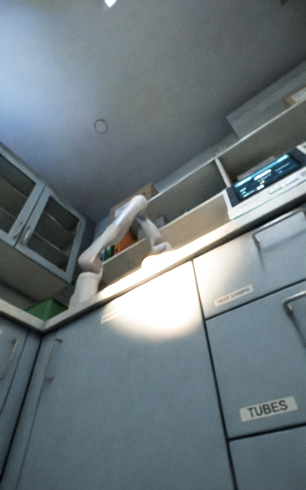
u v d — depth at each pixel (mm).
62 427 725
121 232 1336
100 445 623
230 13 1758
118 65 1930
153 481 509
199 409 535
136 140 2298
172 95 2073
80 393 758
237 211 967
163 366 644
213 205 1427
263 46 1883
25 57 1881
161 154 2389
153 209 1866
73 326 973
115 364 742
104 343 819
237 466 445
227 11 1750
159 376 635
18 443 791
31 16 1736
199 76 1993
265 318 562
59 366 886
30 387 915
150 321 757
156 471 516
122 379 696
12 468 747
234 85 2041
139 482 523
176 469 497
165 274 835
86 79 1982
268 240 673
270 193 916
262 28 1815
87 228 2713
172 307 737
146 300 818
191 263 794
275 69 1979
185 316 692
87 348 854
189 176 1705
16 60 1891
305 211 627
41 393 861
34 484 671
